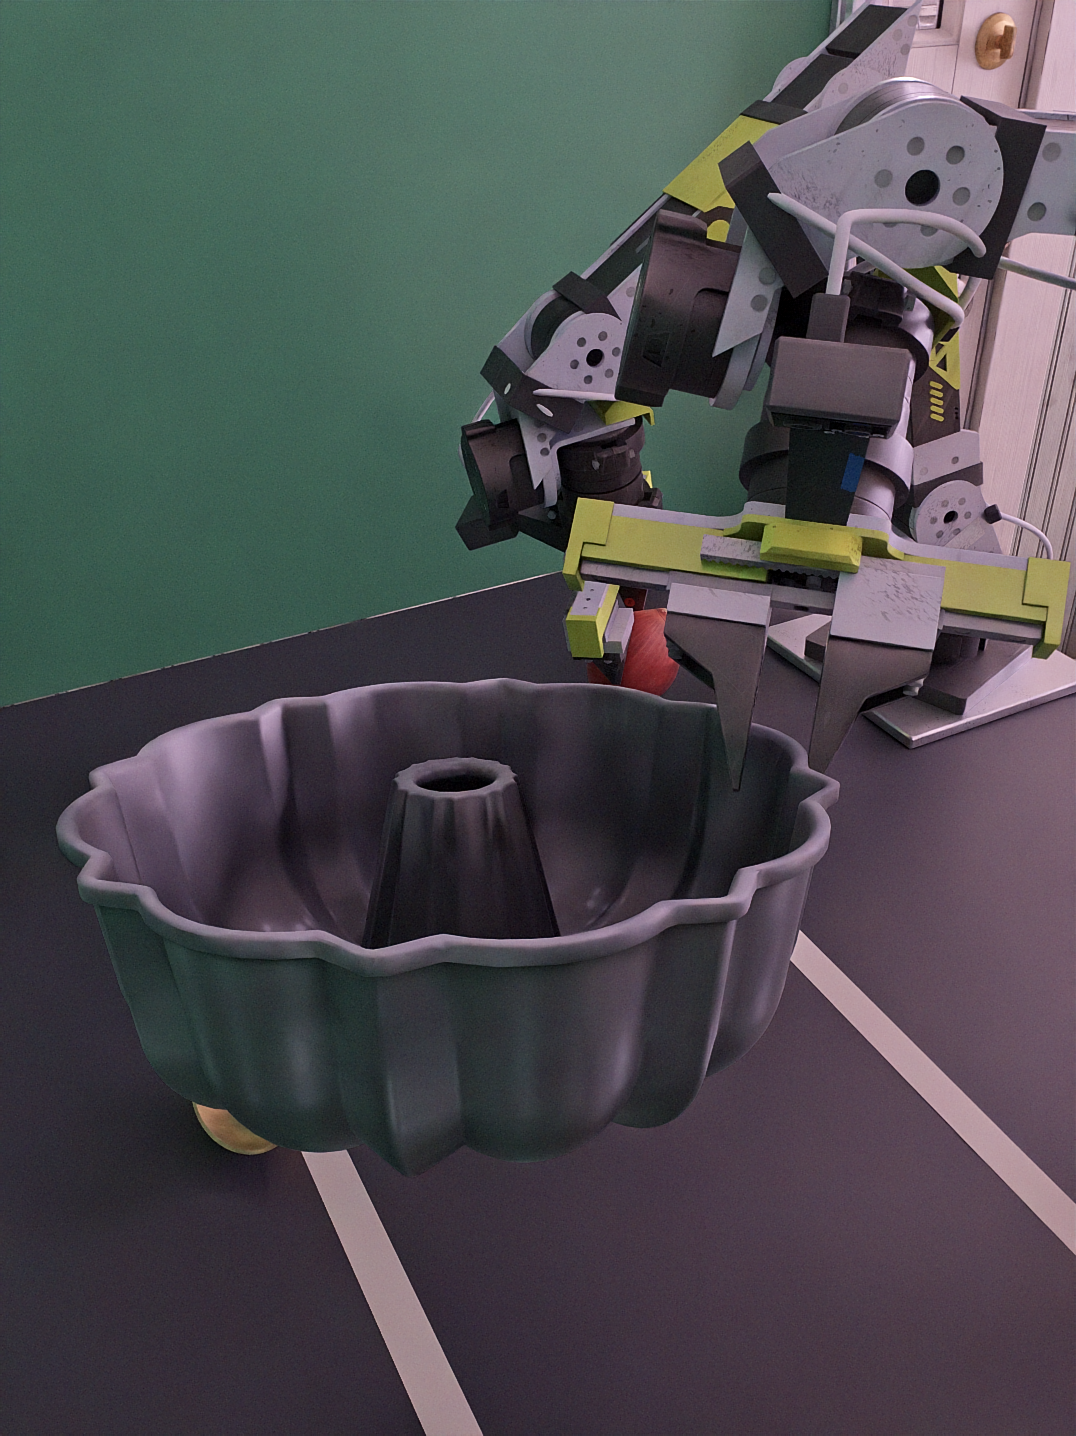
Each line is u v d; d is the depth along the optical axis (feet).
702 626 1.543
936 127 1.396
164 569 3.296
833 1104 2.135
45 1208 1.991
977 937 2.474
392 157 3.061
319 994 1.101
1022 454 6.128
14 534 3.076
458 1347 1.785
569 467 2.718
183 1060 1.248
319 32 2.854
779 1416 1.695
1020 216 1.453
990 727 3.105
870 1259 1.889
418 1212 1.972
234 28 2.772
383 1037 1.075
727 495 4.053
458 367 3.406
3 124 2.659
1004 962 2.414
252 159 2.917
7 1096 2.183
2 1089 2.196
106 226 2.843
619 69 3.216
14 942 2.513
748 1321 1.809
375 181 3.069
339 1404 1.719
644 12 3.176
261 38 2.806
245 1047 1.134
